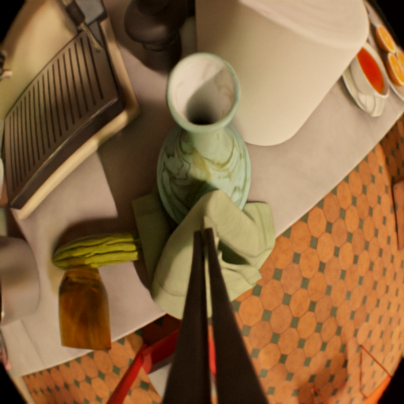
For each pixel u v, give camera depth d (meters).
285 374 1.095
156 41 0.236
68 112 0.254
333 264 1.158
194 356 0.054
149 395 1.098
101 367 1.118
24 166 0.248
